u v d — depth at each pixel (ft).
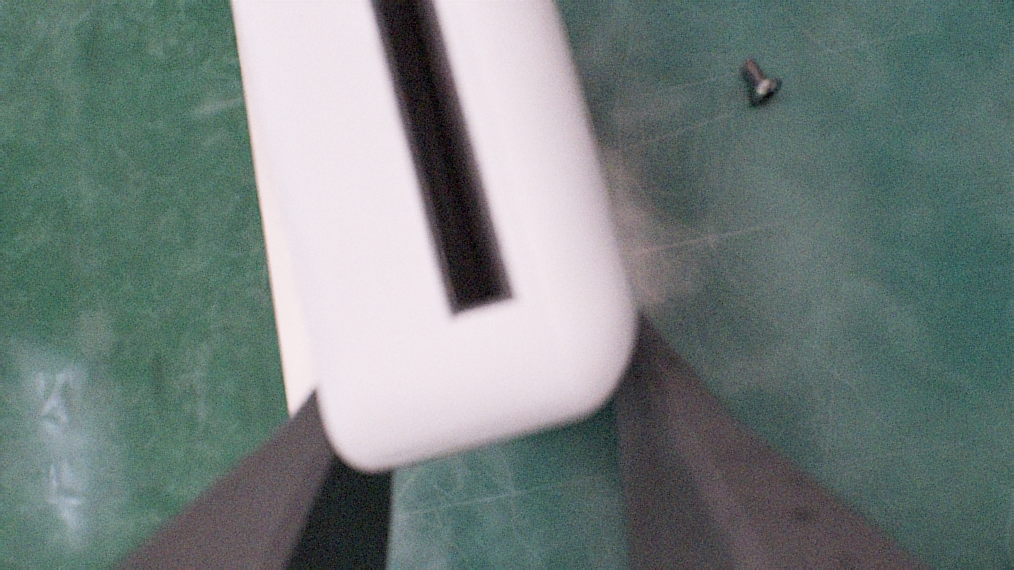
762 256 0.587
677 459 0.216
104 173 3.309
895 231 0.585
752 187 0.594
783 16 0.610
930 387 0.570
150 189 3.291
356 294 0.190
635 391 0.267
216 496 0.190
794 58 0.605
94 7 3.408
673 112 0.604
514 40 0.202
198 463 3.138
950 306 0.576
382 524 0.275
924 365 0.572
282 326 0.598
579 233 0.195
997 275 0.577
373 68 0.199
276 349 3.181
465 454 0.579
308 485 0.196
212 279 3.230
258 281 3.220
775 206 0.591
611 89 0.609
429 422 0.186
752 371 0.577
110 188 3.300
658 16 0.614
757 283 0.585
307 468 0.201
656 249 0.592
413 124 0.226
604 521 0.569
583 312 0.189
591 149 0.217
